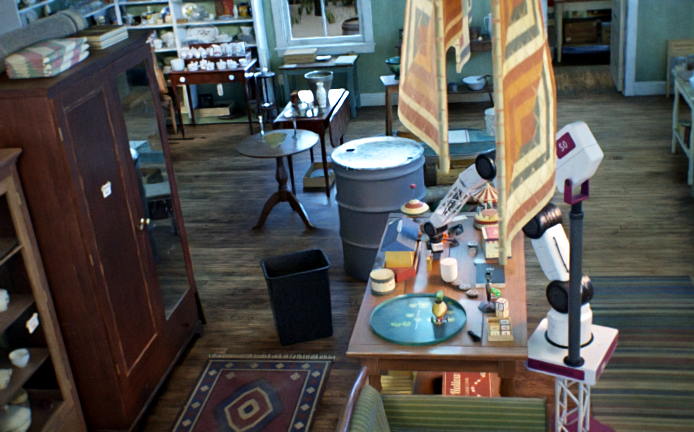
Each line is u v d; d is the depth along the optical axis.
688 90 6.704
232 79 8.906
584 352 3.602
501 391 3.685
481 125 8.746
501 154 0.952
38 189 3.816
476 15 9.168
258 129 9.327
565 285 3.556
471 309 3.902
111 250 4.138
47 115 3.656
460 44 1.999
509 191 1.036
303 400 4.622
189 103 9.500
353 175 5.518
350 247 5.808
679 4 8.770
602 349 3.610
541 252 3.620
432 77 1.009
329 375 4.828
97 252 3.993
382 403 3.366
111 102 4.157
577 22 10.747
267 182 7.782
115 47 4.237
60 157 3.732
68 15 4.402
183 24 9.473
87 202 3.916
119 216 4.228
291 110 7.296
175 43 9.625
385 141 5.979
